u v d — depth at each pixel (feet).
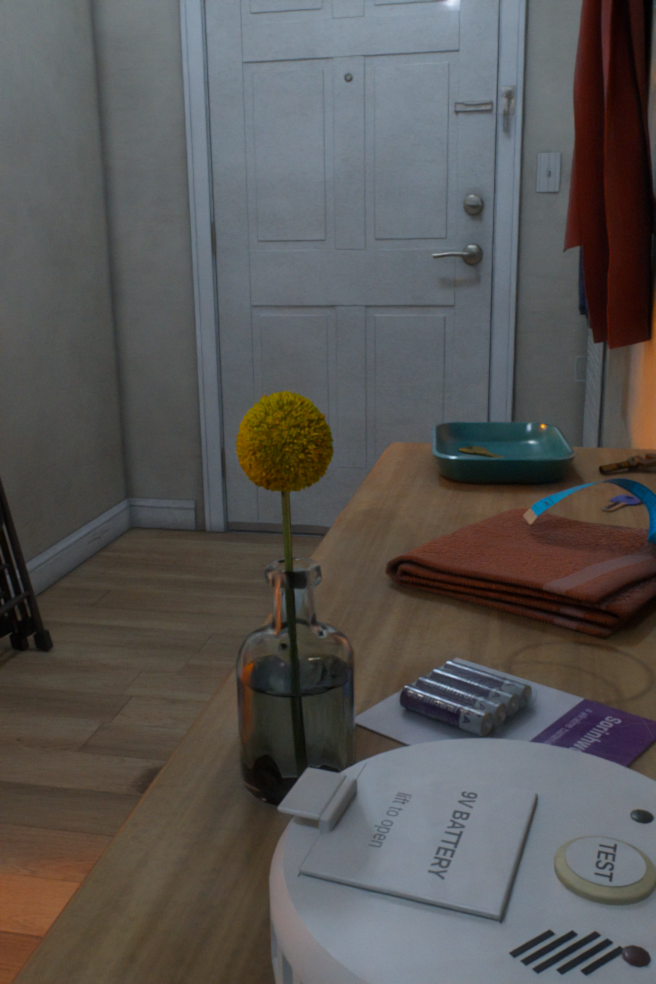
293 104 9.911
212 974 0.914
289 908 0.816
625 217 4.611
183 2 9.810
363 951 0.759
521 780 0.995
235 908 1.004
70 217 9.759
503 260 9.809
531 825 0.918
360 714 1.403
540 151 9.529
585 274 4.871
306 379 10.618
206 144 10.141
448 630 1.709
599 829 0.911
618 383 6.400
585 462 2.968
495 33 9.346
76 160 9.840
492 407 10.209
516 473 2.678
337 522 2.376
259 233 10.319
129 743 6.517
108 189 10.534
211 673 7.555
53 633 8.382
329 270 10.257
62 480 9.802
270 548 10.615
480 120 9.572
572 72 9.292
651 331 4.753
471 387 10.257
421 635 1.690
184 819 1.161
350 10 9.566
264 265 10.389
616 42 4.463
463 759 1.037
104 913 1.000
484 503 2.526
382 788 0.968
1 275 8.533
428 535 2.260
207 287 10.524
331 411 10.667
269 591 9.309
